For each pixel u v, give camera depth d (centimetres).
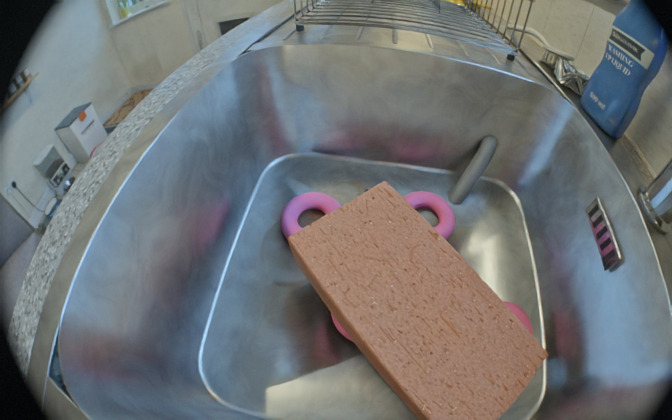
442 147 34.7
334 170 37.6
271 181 36.4
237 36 31.3
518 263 29.3
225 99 24.9
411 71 26.9
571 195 23.2
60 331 7.5
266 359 23.1
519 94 25.9
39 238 66.3
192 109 19.9
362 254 22.2
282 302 26.7
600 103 18.6
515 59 29.6
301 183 36.2
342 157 38.7
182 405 14.4
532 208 31.4
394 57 25.9
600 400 11.4
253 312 25.9
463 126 31.4
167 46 169.6
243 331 24.6
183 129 19.3
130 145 16.0
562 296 22.3
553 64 27.8
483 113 29.3
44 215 118.6
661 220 11.4
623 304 13.3
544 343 22.9
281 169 37.7
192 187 21.9
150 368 14.6
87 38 118.9
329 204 31.6
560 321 21.5
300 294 27.3
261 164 36.3
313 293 27.4
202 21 154.7
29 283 8.8
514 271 28.7
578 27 26.4
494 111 28.7
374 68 27.4
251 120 31.0
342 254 22.1
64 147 134.6
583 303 18.7
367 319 19.1
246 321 25.3
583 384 14.7
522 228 32.4
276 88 30.3
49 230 11.6
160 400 12.7
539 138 28.3
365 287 20.5
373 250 22.4
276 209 33.6
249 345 23.8
